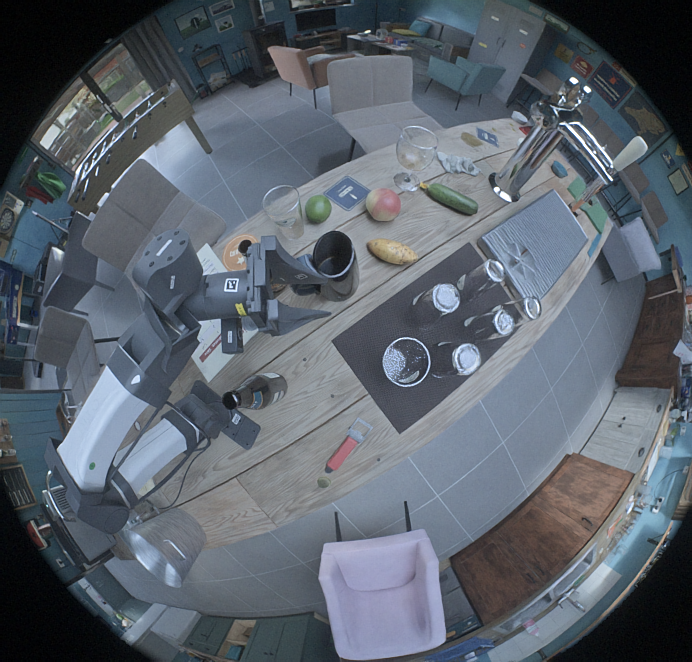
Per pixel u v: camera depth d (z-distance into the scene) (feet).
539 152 1.107
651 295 4.200
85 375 2.359
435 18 3.634
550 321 1.671
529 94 4.933
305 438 1.591
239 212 5.148
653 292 4.130
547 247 1.636
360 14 4.296
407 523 3.577
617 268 3.876
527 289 1.589
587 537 1.654
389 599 2.391
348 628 1.632
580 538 1.802
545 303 1.688
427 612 1.712
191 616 2.901
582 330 4.778
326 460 1.572
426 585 2.106
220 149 5.474
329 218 1.769
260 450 1.579
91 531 0.946
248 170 5.311
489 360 1.641
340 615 1.814
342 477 1.557
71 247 2.919
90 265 3.811
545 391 4.621
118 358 0.561
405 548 2.850
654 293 4.035
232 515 1.506
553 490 3.642
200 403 1.236
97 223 1.686
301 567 4.155
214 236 2.647
